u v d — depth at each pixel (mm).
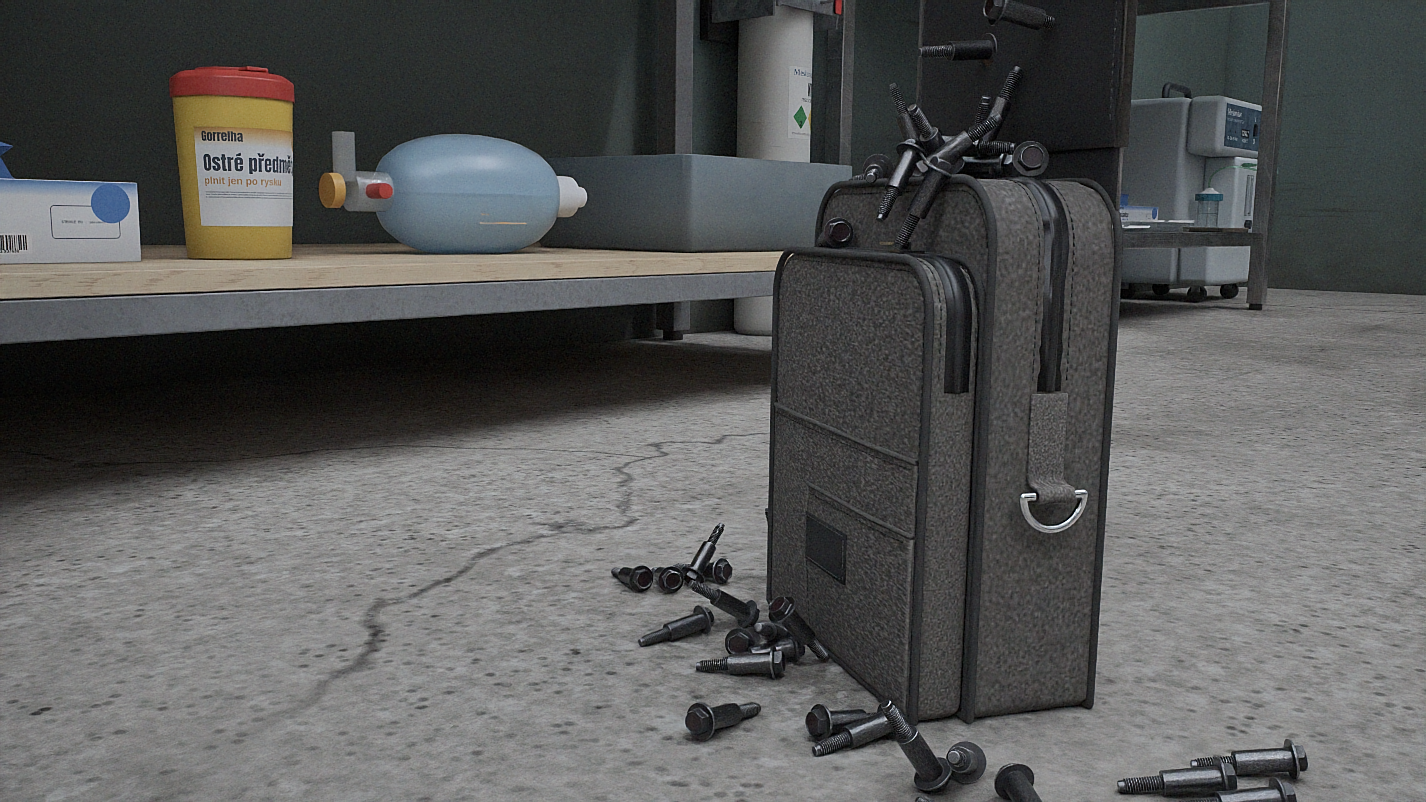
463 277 1108
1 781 476
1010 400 525
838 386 598
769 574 705
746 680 591
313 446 1165
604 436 1240
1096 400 538
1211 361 2006
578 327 2124
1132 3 513
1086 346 532
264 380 1614
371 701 559
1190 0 3262
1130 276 3602
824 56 2577
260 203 1083
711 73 2313
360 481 1016
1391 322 2890
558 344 2092
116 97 1495
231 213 1073
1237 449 1220
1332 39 4176
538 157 1378
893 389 543
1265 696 581
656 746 516
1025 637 544
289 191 1114
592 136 2100
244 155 1068
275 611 683
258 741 515
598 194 1589
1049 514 540
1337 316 3058
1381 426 1375
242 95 1057
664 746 516
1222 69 4384
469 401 1459
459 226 1298
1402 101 4060
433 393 1520
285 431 1242
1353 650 646
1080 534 546
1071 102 552
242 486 991
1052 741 527
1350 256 4211
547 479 1034
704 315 2374
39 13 1419
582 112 2076
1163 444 1242
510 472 1060
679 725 538
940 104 668
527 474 1053
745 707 542
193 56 1561
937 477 524
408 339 1858
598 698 566
